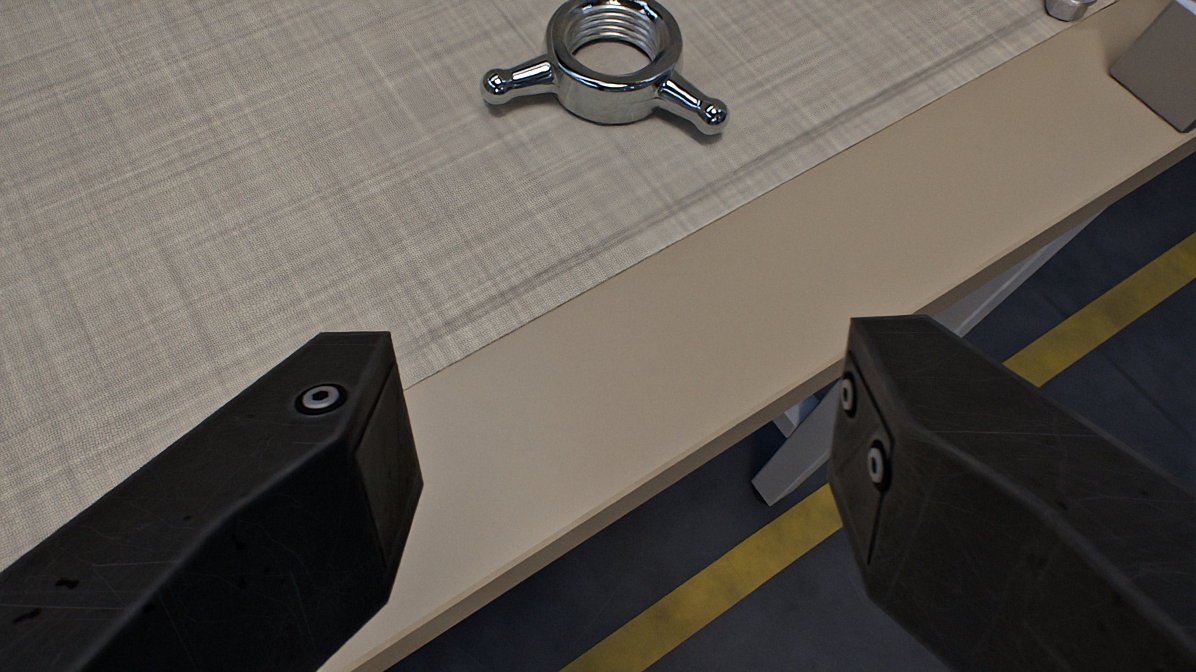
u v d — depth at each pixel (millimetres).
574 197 263
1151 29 276
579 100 267
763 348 242
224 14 294
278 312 240
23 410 224
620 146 273
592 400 233
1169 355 1041
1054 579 64
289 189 260
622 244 256
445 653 851
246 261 248
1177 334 1055
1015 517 66
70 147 265
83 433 222
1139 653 57
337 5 298
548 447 226
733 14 303
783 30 300
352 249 251
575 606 877
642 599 882
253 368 232
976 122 285
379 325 240
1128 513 63
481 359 237
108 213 254
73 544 66
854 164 275
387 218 257
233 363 233
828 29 301
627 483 222
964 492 70
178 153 265
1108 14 311
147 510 69
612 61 290
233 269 246
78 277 243
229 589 70
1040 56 300
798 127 280
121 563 64
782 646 866
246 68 283
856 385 88
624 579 891
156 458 75
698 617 875
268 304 242
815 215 265
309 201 259
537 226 258
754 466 955
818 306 249
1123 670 58
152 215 254
